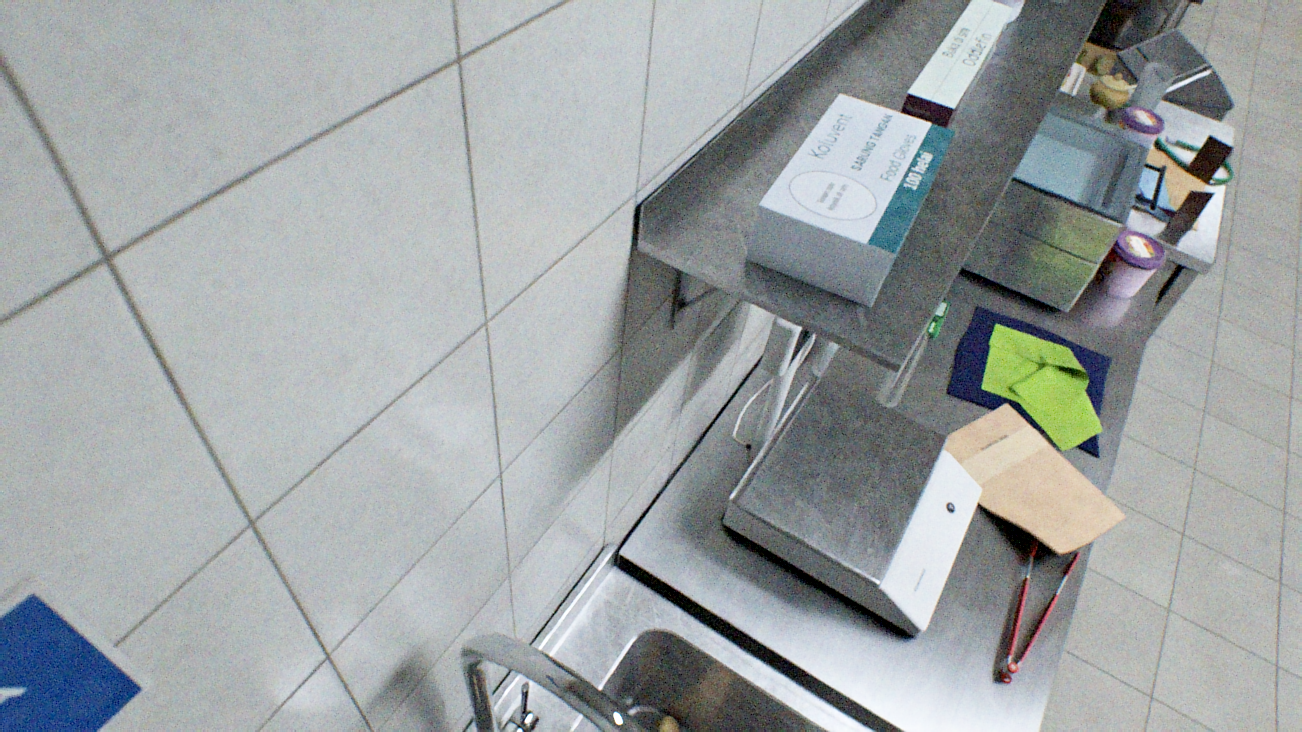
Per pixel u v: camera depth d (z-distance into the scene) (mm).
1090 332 1656
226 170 325
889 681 1125
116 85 269
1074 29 1119
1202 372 2907
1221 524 2451
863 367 1529
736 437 1389
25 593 324
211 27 289
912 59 1002
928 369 1543
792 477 1216
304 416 442
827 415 1306
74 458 323
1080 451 1438
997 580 1248
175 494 383
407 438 546
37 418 300
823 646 1151
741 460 1357
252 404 402
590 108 552
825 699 1145
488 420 640
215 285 348
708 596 1186
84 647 366
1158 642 2164
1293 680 2123
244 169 333
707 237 731
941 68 882
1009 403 1499
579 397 793
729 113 788
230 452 404
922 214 783
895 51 1013
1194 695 2068
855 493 1208
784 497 1191
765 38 778
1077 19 1145
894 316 681
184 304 338
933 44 1037
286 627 525
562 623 1090
